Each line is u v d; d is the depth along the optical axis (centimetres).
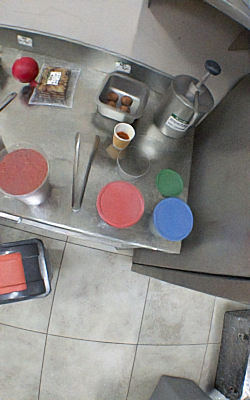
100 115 57.9
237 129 51.3
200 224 59.1
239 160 47.9
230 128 54.9
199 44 48.3
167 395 107.2
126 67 59.1
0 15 39.6
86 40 51.6
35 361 100.8
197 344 143.0
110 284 130.0
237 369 124.2
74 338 113.8
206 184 61.5
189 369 135.7
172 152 64.6
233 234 43.9
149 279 140.6
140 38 49.7
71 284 121.0
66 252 124.1
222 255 45.6
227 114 58.0
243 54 47.6
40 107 51.3
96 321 121.3
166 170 61.2
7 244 75.4
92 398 106.7
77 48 52.6
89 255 129.1
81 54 55.0
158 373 126.9
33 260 77.0
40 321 108.6
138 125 62.1
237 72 54.6
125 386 116.6
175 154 64.9
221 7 23.8
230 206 47.5
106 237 51.4
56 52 54.1
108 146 56.8
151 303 137.2
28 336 103.4
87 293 123.4
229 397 119.8
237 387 117.2
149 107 65.4
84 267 126.3
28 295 71.0
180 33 46.0
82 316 118.9
